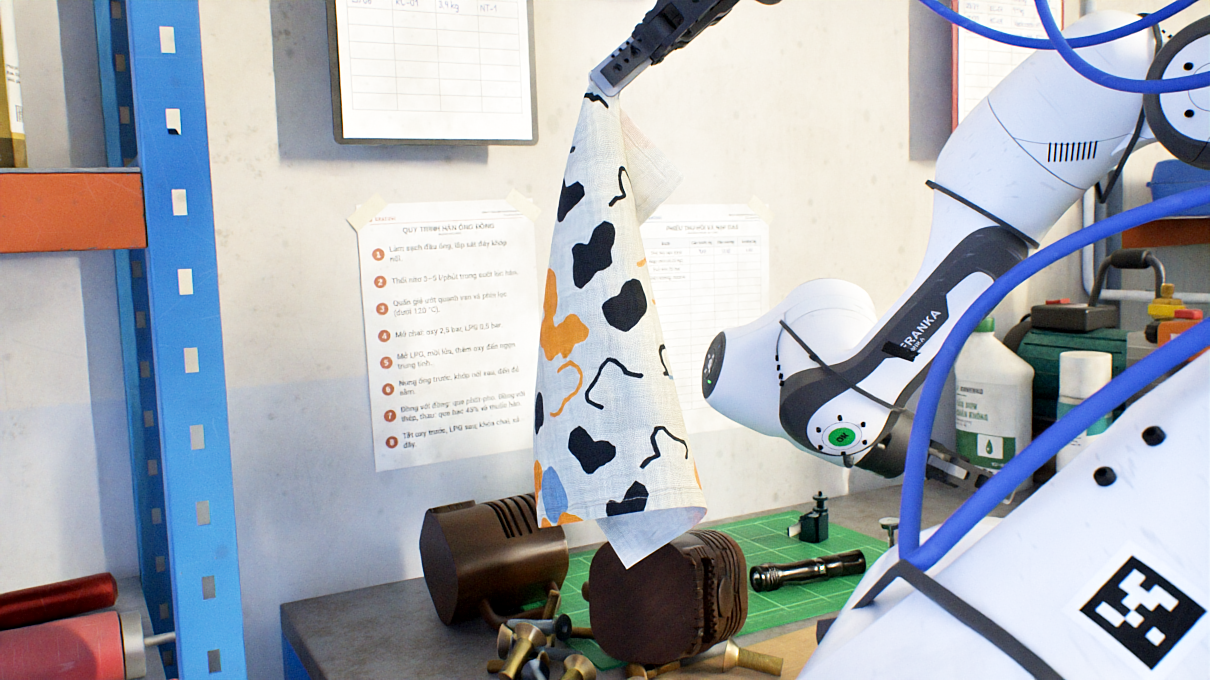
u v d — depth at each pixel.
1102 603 0.275
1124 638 0.268
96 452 1.024
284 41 1.079
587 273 0.679
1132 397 1.345
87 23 0.993
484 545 0.988
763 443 1.410
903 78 1.478
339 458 1.138
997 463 1.438
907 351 0.845
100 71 0.971
